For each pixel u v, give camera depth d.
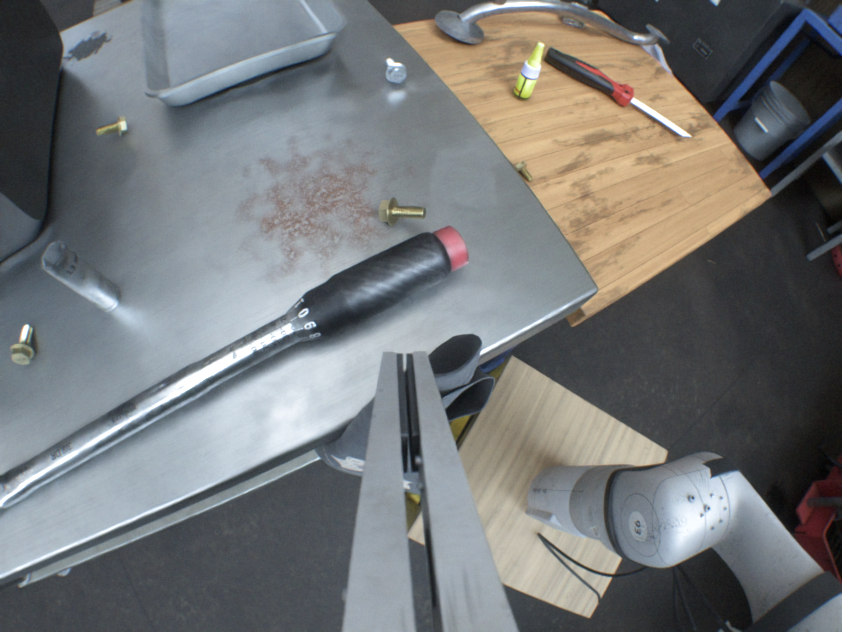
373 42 0.323
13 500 0.143
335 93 0.292
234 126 0.268
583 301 0.262
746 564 0.226
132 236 0.226
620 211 0.524
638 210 0.531
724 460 0.285
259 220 0.244
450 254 0.224
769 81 1.562
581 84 0.621
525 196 0.279
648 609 0.875
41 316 0.195
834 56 1.118
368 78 0.303
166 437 0.190
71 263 0.159
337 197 0.257
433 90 0.307
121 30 0.305
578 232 0.498
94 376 0.192
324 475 0.914
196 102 0.274
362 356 0.225
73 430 0.177
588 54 0.668
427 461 0.090
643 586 0.901
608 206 0.523
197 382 0.185
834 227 1.582
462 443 0.570
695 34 1.459
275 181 0.256
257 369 0.213
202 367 0.188
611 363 1.124
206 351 0.211
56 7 1.456
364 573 0.065
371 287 0.209
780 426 1.142
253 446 0.198
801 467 1.097
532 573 0.512
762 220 1.500
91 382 0.190
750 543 0.230
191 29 0.293
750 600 0.206
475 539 0.074
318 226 0.248
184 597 0.731
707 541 0.251
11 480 0.144
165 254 0.226
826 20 1.042
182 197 0.242
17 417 0.170
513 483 0.558
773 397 1.179
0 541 0.140
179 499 0.180
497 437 0.579
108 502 0.169
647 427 1.071
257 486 0.645
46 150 0.219
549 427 0.595
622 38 0.702
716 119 1.708
